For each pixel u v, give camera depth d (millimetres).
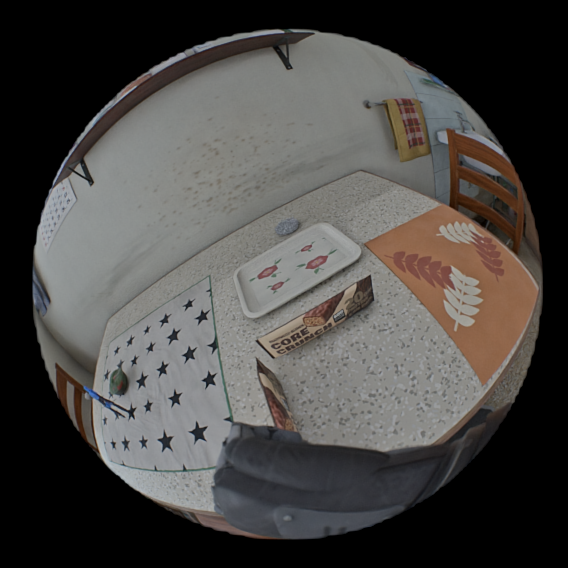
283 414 229
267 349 323
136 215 588
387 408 228
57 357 596
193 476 226
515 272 233
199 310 502
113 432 316
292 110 553
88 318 704
